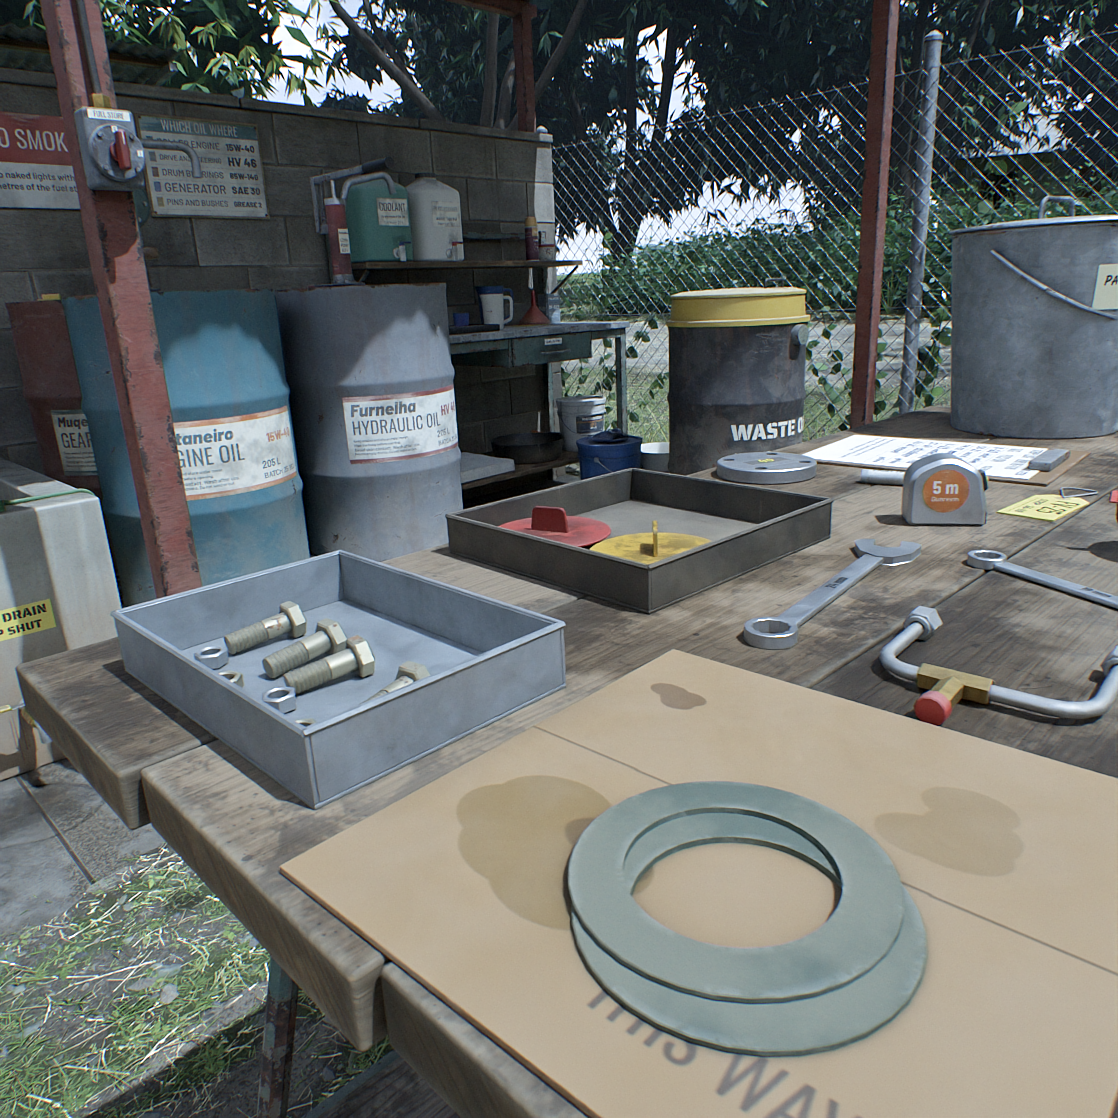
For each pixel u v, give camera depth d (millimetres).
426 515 2879
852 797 409
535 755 460
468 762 456
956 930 323
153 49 4171
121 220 1473
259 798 439
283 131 3549
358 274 3907
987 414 1310
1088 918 326
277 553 2529
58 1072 1229
